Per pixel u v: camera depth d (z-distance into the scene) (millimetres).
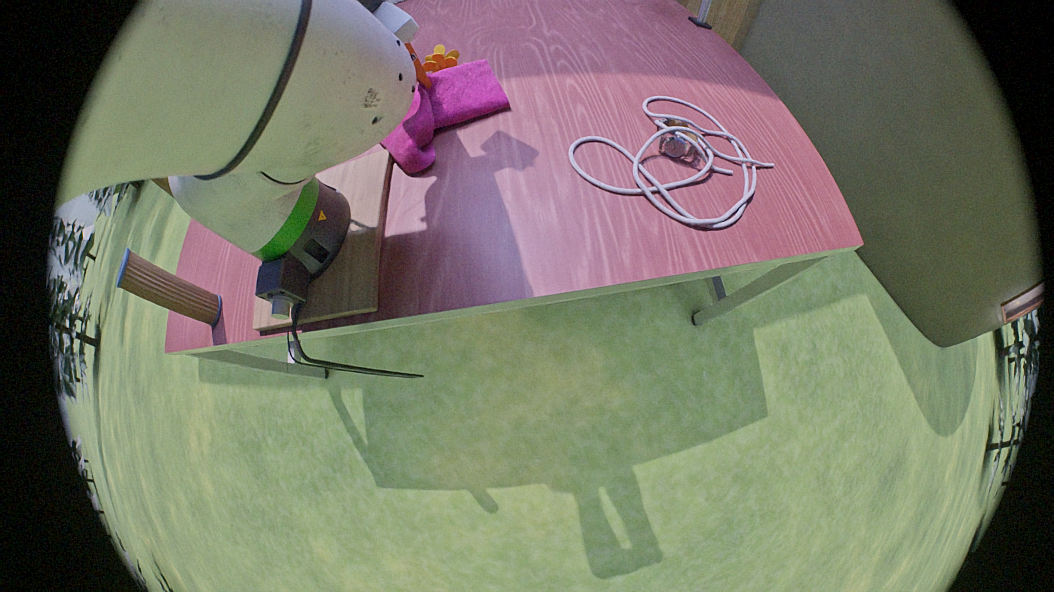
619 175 368
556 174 368
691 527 849
